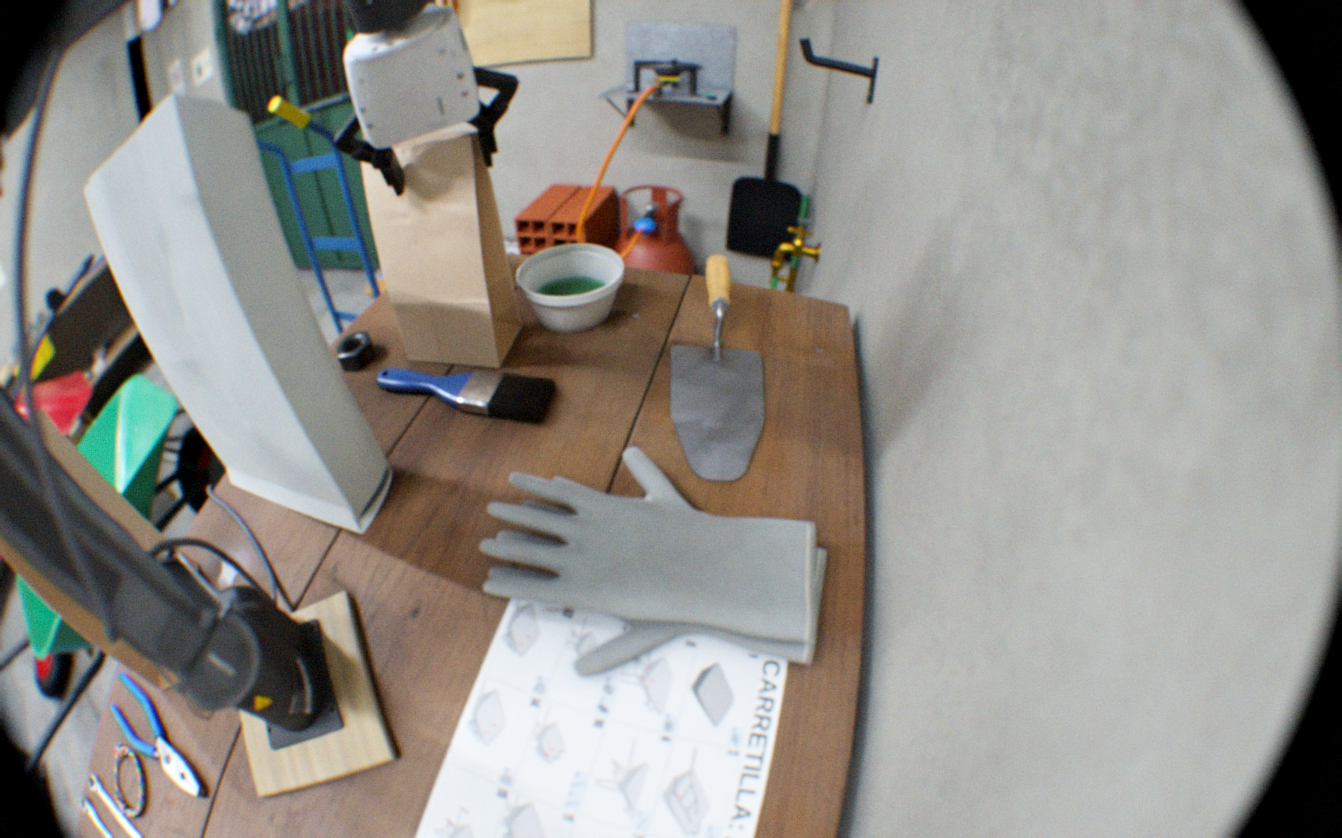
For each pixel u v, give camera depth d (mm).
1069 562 128
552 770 250
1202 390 68
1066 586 126
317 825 188
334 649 282
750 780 246
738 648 314
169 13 976
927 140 353
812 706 280
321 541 356
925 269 361
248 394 266
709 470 422
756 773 249
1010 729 127
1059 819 72
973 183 258
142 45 982
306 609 301
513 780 243
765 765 253
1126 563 94
